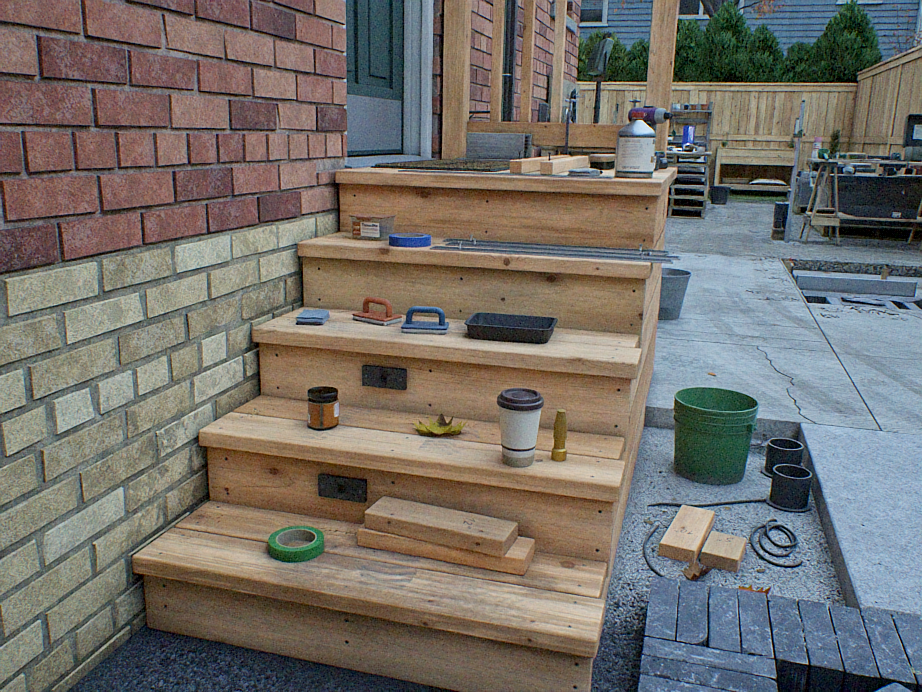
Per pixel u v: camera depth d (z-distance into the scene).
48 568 1.466
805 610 1.706
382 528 1.699
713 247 7.370
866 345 3.949
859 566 1.888
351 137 2.864
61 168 1.405
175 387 1.777
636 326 2.056
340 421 1.925
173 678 1.571
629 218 2.244
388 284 2.214
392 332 2.019
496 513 1.726
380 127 3.110
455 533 1.635
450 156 3.370
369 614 1.534
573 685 1.484
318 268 2.259
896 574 1.856
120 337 1.593
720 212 10.895
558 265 2.044
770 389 3.218
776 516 2.312
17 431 1.365
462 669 1.542
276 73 2.068
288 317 2.165
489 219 2.352
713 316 4.509
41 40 1.338
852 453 2.572
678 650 1.563
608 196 2.246
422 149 3.331
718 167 14.066
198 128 1.785
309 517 1.844
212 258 1.869
